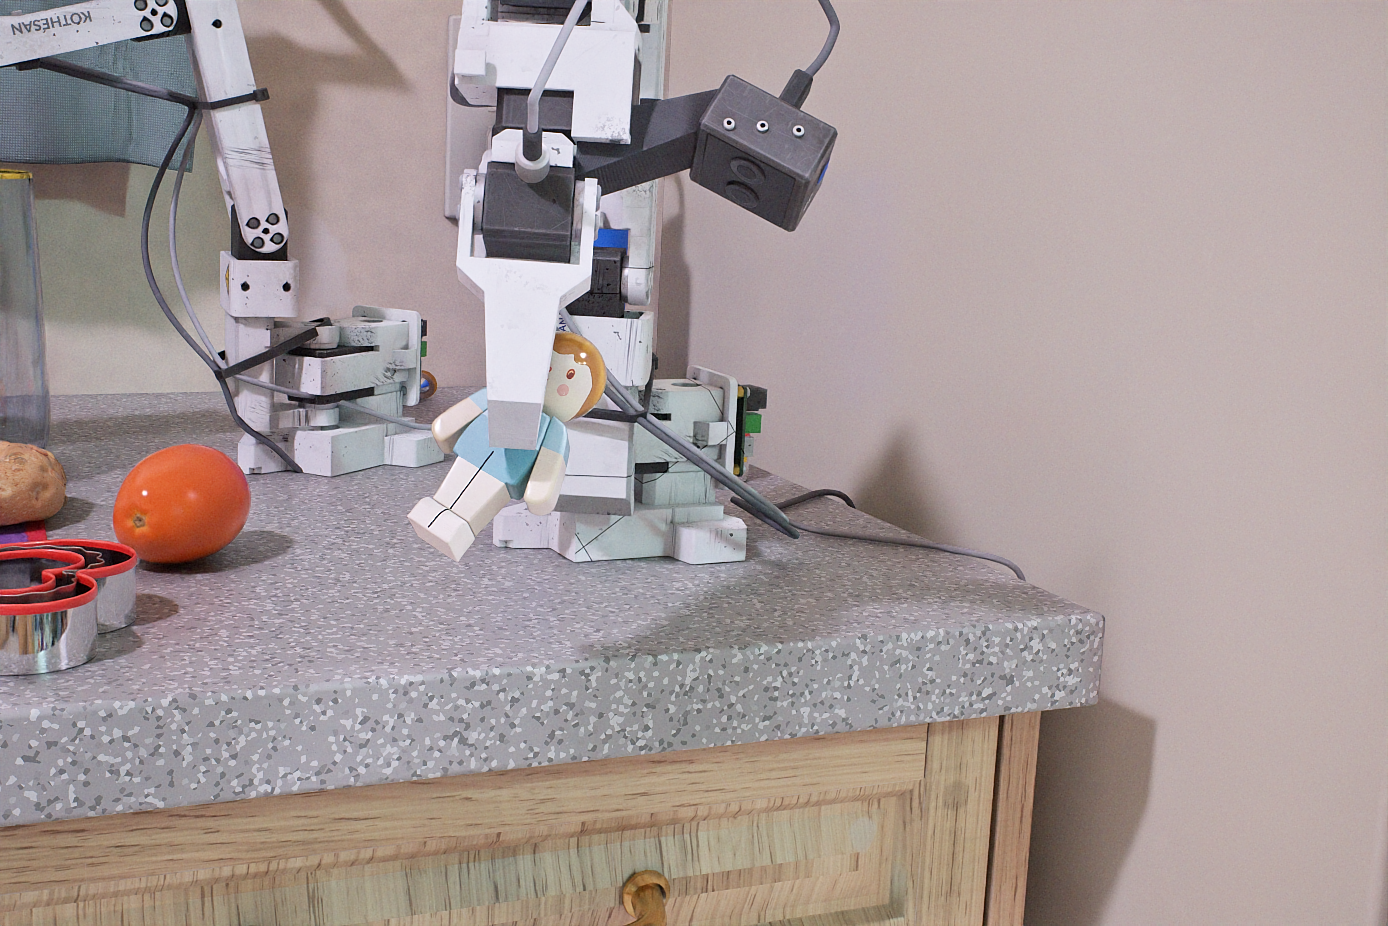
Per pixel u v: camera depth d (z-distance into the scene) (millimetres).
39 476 863
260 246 978
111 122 1144
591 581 825
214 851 708
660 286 1330
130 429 1113
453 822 747
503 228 621
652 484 876
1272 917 804
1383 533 740
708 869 803
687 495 884
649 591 813
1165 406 852
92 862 690
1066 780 929
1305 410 775
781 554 890
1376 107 736
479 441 635
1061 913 937
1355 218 747
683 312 1298
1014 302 953
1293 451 782
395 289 1305
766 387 1194
